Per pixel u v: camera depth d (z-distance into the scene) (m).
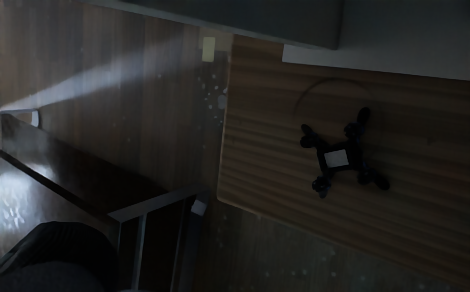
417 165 0.238
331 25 0.222
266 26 0.160
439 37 0.206
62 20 1.696
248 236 1.262
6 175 1.256
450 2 0.201
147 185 1.277
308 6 0.190
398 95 0.239
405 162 0.242
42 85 1.863
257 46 0.292
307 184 0.283
